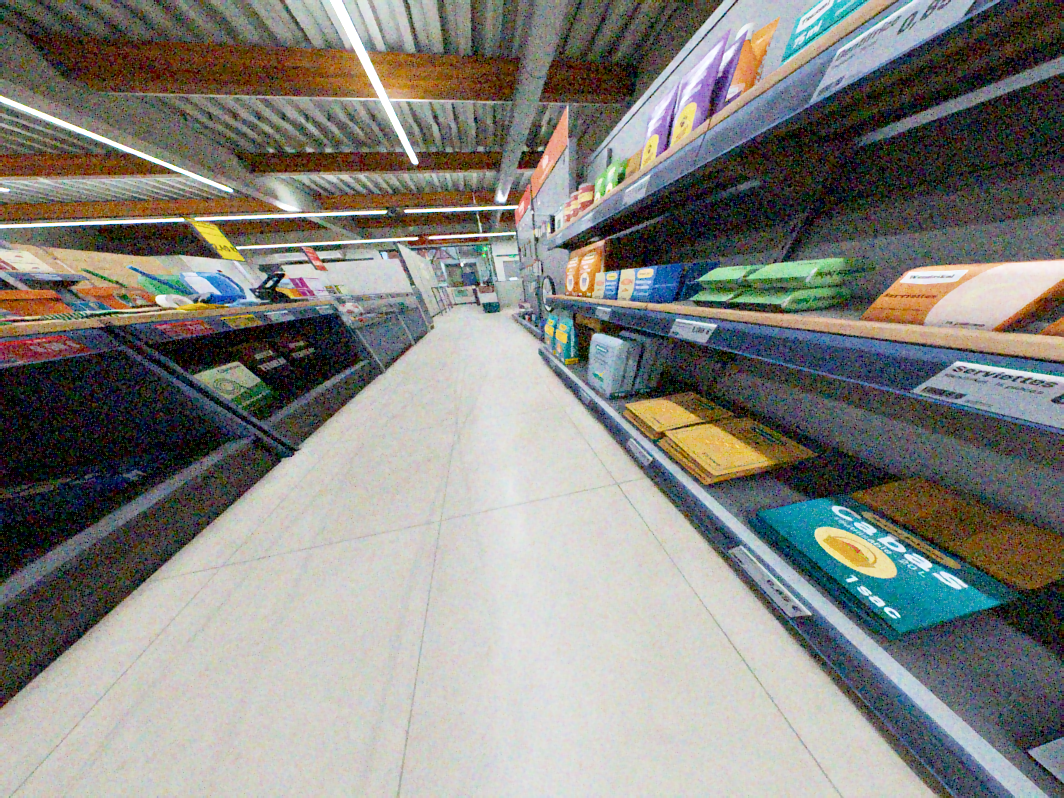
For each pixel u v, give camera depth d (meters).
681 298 0.751
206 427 0.839
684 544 0.571
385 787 0.317
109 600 0.534
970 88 0.366
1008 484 0.438
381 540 0.639
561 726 0.350
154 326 0.687
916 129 0.436
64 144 3.311
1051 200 0.351
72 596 0.495
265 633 0.476
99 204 5.003
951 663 0.305
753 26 0.468
